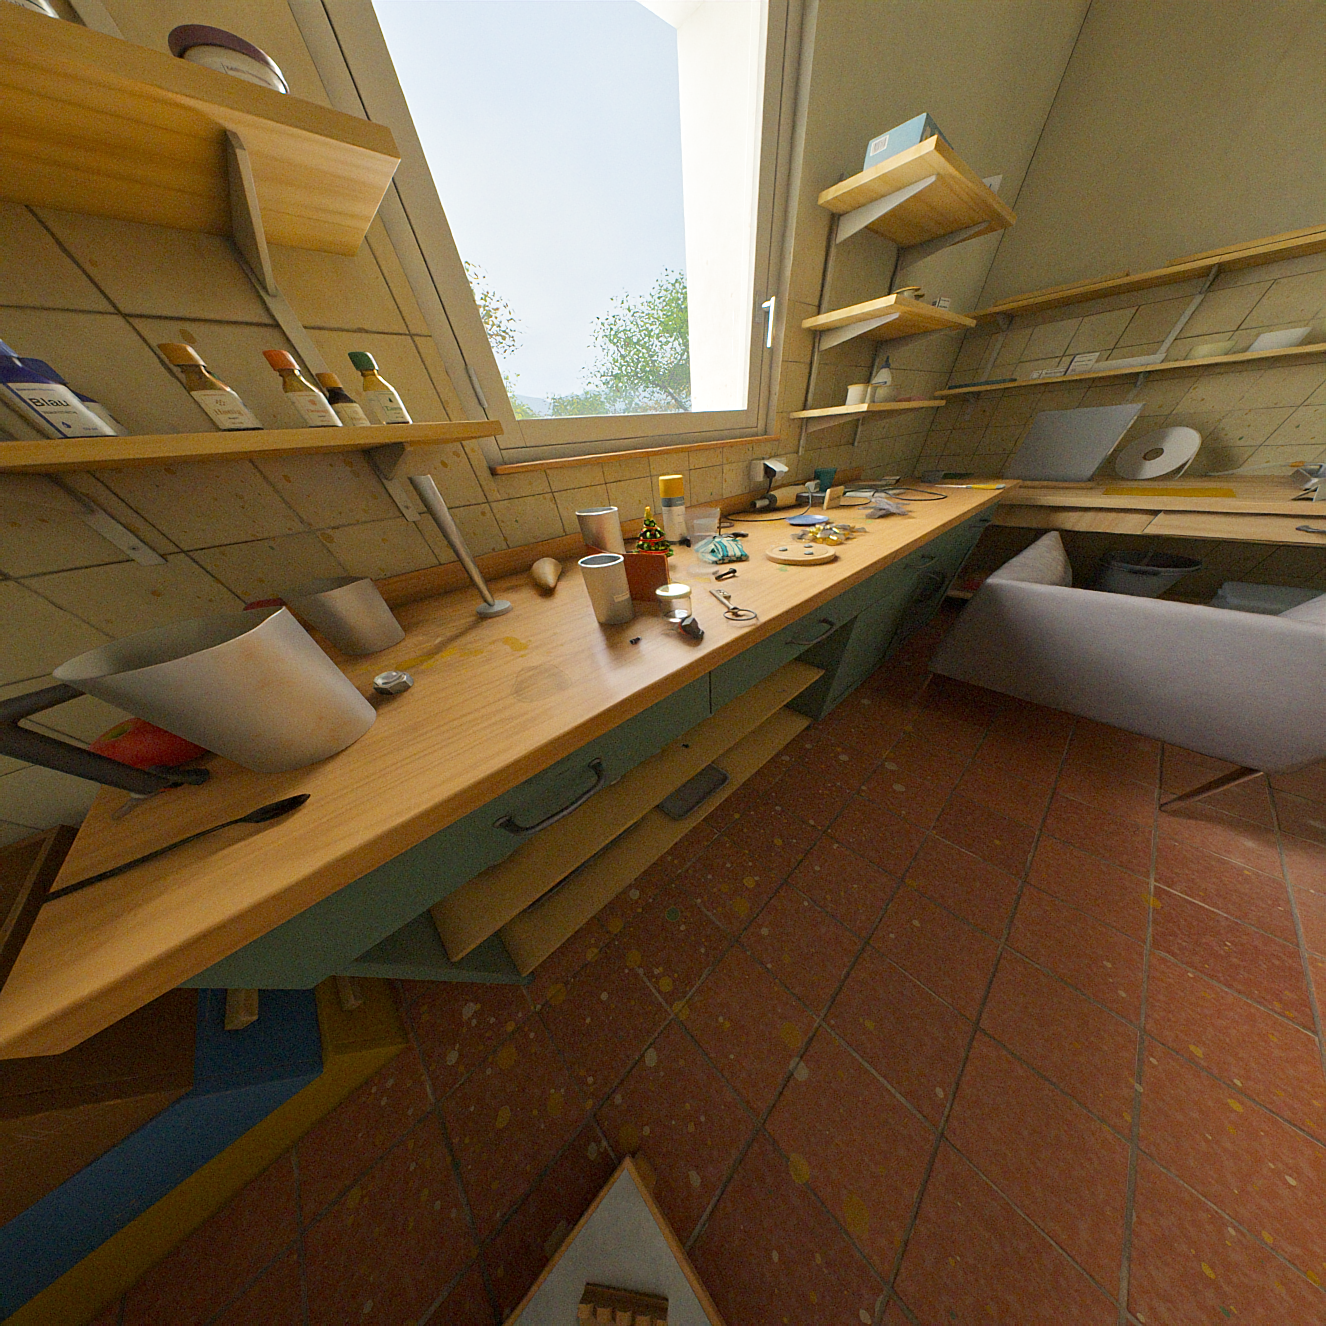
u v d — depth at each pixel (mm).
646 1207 465
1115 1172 536
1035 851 929
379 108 461
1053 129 1310
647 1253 439
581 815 744
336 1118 641
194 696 268
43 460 291
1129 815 989
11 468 301
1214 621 727
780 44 701
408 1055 701
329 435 386
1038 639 943
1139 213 1298
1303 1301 451
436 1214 551
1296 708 712
